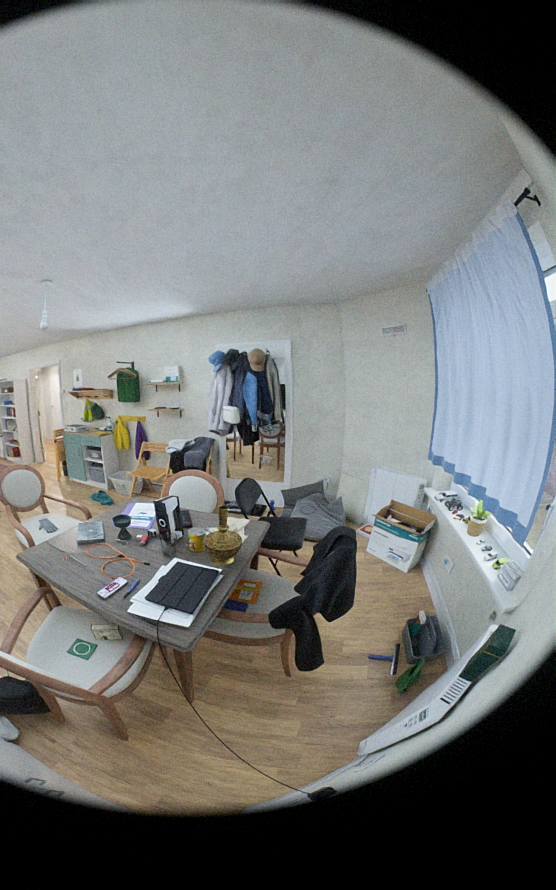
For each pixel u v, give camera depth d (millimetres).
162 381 3222
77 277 1673
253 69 227
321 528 2055
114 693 472
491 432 768
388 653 688
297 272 1714
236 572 919
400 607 1007
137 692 697
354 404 2365
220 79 277
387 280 1627
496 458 680
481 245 571
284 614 708
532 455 454
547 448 358
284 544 1503
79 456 3664
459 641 449
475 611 486
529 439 481
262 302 2544
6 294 1737
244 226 1132
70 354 4086
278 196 851
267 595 1002
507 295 513
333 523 2110
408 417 1799
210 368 3082
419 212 711
